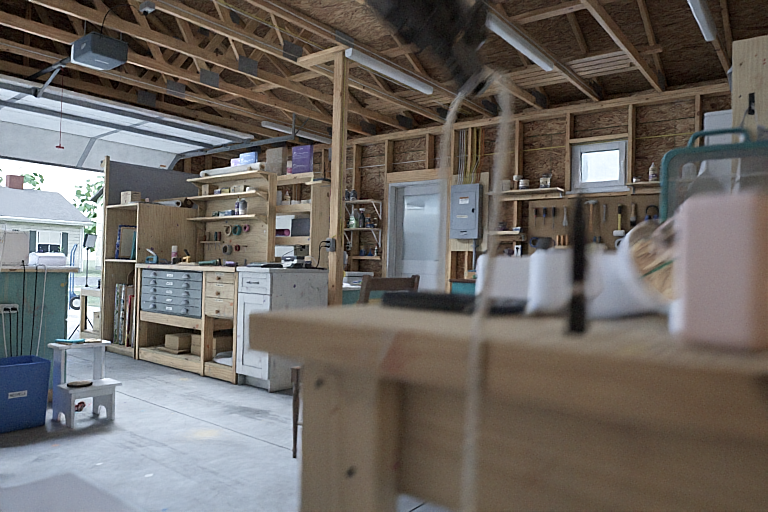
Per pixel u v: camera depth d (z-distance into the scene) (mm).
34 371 3003
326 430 491
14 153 6509
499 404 431
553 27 5360
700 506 345
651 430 364
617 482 376
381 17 432
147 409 3473
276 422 3283
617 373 308
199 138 6896
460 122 6747
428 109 6515
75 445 2756
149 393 3889
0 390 2877
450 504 456
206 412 3451
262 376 4053
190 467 2521
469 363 366
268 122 6940
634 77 5602
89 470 2437
